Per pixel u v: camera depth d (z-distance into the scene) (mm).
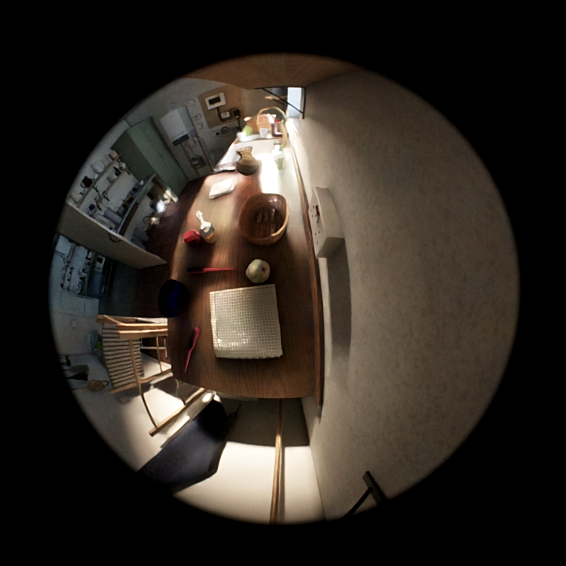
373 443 57
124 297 1342
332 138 129
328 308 302
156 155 703
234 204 500
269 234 452
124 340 422
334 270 255
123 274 1450
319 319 338
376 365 111
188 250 454
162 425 206
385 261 106
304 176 421
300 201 497
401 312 86
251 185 530
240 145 757
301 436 430
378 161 70
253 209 455
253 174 555
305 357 372
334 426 177
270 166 574
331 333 278
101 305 1284
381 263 113
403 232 75
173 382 800
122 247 721
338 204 194
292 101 345
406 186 54
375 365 113
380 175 77
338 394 200
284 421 578
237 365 366
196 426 331
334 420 186
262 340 364
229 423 486
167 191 1416
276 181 533
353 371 162
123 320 453
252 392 345
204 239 463
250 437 412
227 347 357
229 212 490
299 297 411
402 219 72
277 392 346
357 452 70
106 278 1257
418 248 62
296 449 330
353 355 170
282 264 434
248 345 361
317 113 121
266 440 400
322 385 297
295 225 468
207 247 454
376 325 123
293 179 537
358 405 124
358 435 92
